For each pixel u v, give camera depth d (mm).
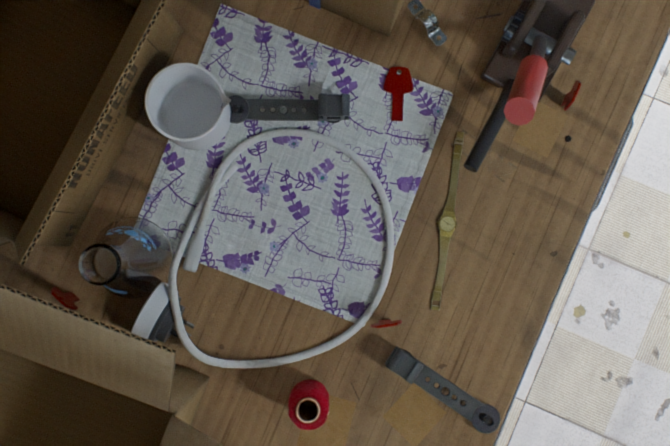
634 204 1785
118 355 704
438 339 977
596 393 1773
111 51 980
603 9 989
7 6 981
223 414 973
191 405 874
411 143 982
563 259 980
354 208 979
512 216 981
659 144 1789
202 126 977
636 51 988
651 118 1791
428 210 981
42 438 967
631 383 1774
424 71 986
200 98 978
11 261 977
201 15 987
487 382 976
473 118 985
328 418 973
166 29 921
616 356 1775
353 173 981
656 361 1775
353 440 973
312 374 975
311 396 895
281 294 976
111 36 980
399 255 979
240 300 977
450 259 980
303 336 976
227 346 975
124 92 890
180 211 978
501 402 975
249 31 985
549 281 979
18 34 980
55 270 977
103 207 979
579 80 987
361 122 982
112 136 923
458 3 989
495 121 924
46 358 757
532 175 983
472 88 986
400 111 980
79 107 978
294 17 987
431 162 983
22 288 976
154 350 674
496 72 966
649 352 1776
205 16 987
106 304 976
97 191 968
